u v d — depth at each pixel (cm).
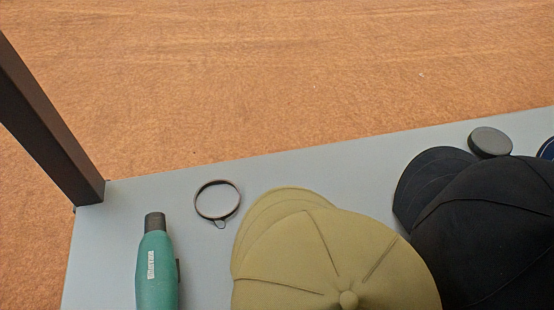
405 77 97.5
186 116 89.5
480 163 35.6
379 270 27.0
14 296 61.6
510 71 98.2
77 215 46.6
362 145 53.3
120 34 114.5
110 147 83.3
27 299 61.2
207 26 116.7
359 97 92.7
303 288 26.1
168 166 79.2
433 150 48.2
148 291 35.6
